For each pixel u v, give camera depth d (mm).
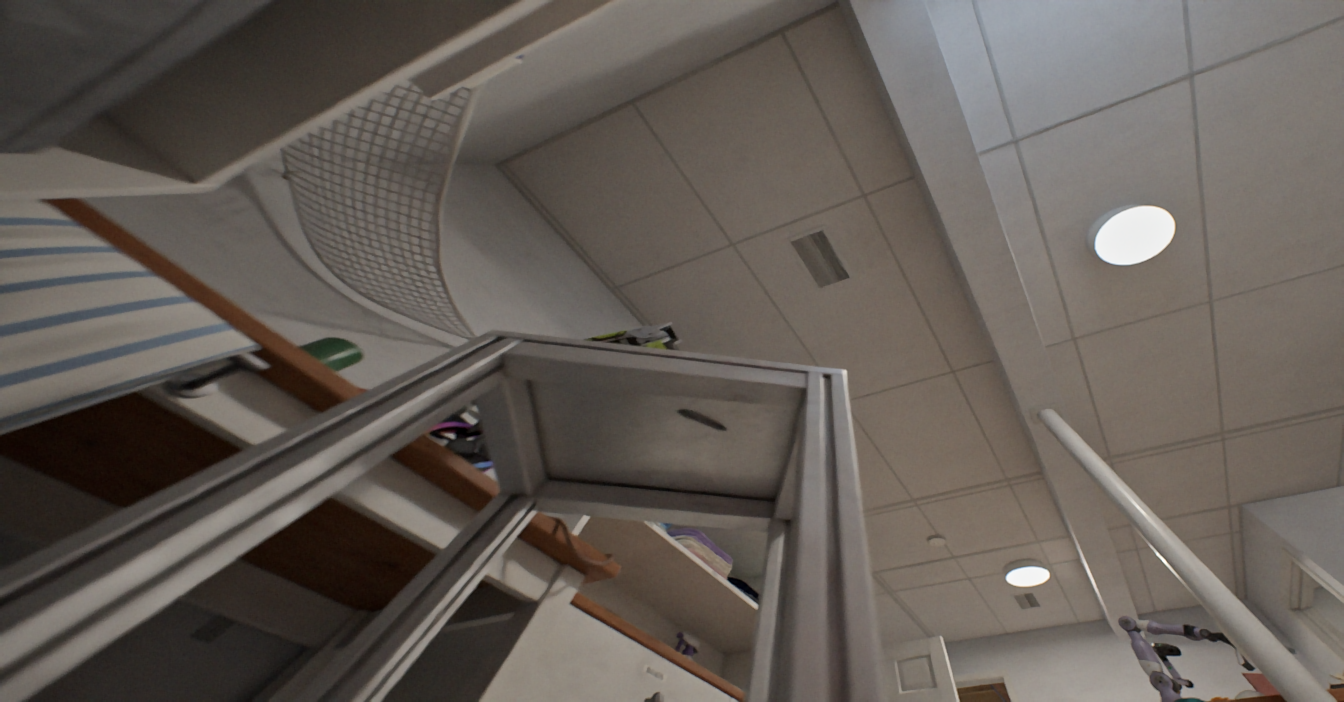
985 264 1817
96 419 528
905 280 2062
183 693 632
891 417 2552
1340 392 2404
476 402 457
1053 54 1566
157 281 382
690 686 905
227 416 449
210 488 239
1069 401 2466
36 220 335
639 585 1332
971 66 1589
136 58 256
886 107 1620
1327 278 2031
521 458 504
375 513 519
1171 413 2506
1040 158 1759
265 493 243
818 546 255
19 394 291
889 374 2377
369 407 324
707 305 2155
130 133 374
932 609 3798
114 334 336
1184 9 1488
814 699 181
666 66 1468
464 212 1536
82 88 263
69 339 317
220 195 948
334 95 356
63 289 325
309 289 1011
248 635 706
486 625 777
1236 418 2520
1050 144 1730
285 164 983
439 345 1223
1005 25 1521
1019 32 1532
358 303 1089
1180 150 1736
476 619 665
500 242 1621
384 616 392
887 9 1353
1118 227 1818
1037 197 1844
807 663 194
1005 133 1710
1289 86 1610
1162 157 1751
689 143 1746
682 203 1879
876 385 2421
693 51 1429
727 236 1955
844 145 1742
